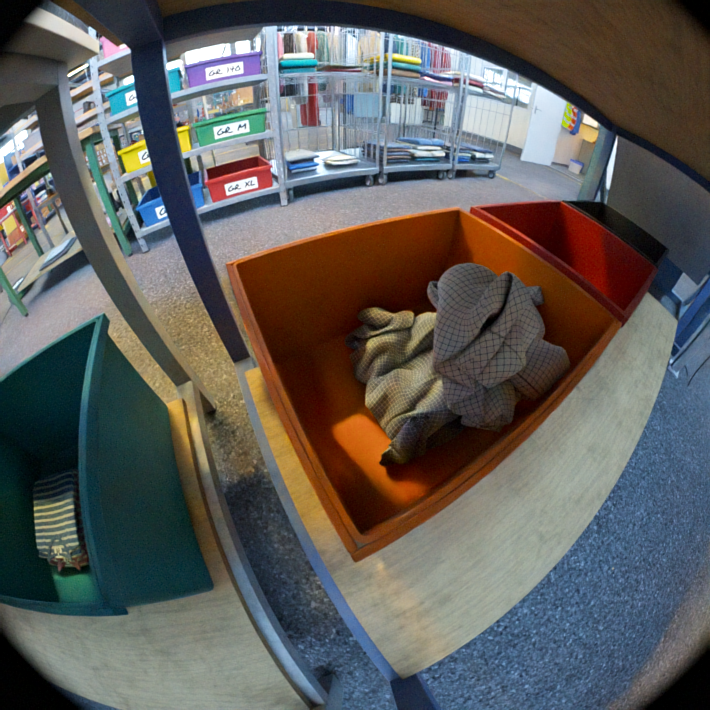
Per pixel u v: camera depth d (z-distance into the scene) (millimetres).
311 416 497
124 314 379
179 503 345
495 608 267
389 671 215
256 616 272
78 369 321
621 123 553
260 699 147
